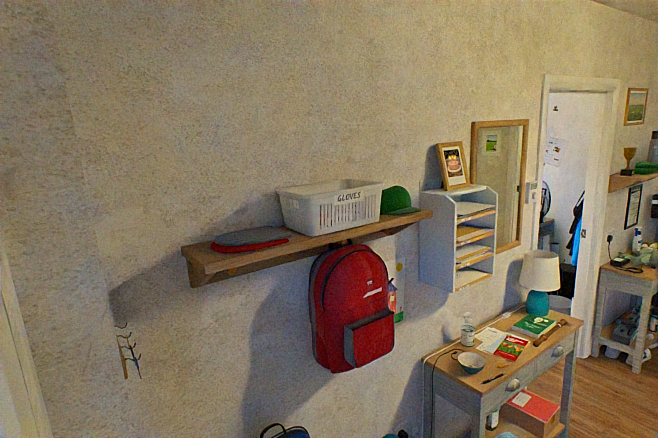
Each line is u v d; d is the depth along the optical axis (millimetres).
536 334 1892
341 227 1170
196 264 982
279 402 1383
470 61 1690
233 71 1100
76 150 486
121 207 990
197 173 1087
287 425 1422
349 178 1405
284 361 1367
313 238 1104
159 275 1072
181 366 1151
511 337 1910
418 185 1624
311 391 1463
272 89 1177
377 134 1449
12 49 437
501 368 1683
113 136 955
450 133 1690
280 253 1043
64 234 493
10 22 432
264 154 1196
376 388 1676
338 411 1563
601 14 2316
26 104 451
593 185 2753
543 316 2105
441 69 1592
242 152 1154
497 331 1976
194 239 1112
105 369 547
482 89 1770
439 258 1602
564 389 2139
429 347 1851
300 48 1209
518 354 1769
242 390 1286
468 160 1794
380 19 1371
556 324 1984
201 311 1159
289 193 1144
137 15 943
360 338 1239
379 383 1682
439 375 1743
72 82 890
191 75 1037
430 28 1519
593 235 2821
